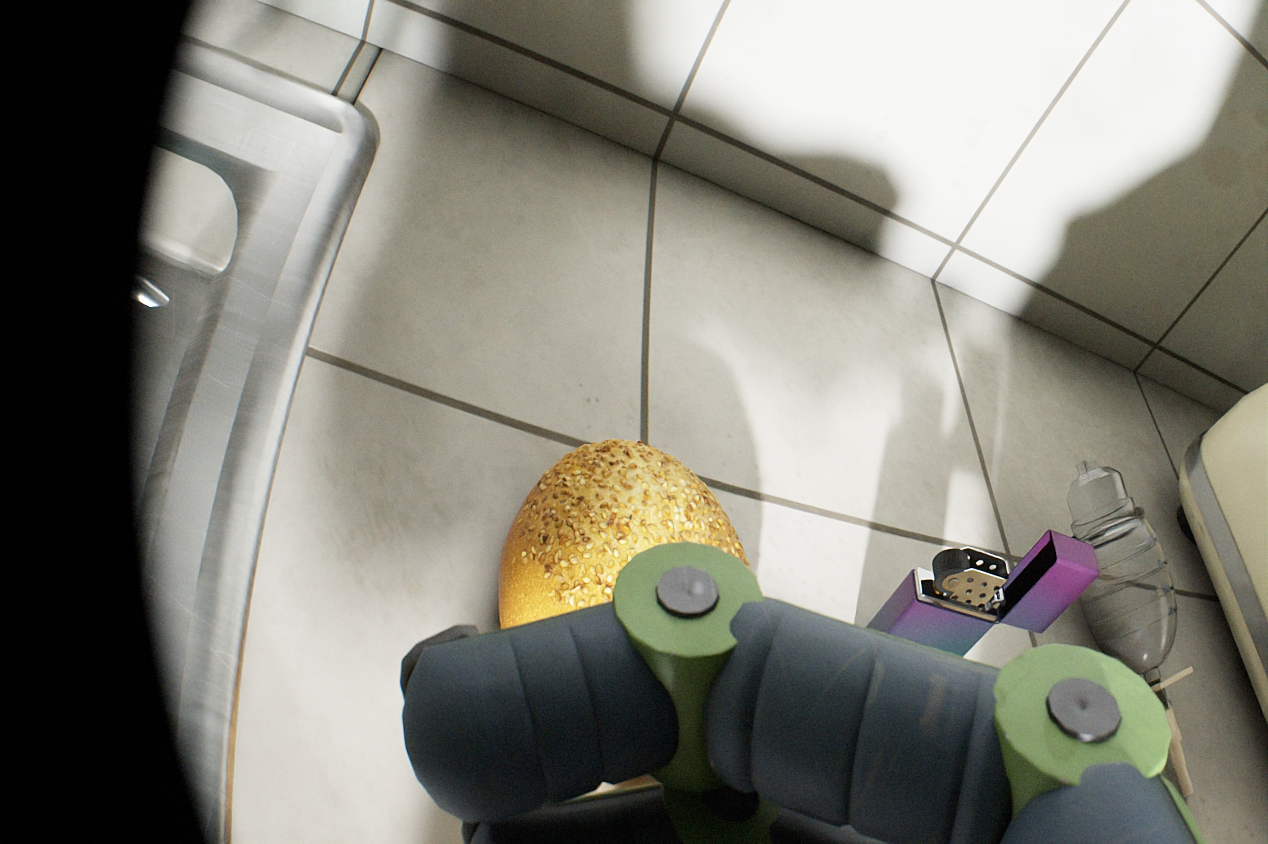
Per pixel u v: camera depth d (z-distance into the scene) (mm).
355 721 133
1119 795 64
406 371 191
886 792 67
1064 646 78
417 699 52
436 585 169
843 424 317
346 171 198
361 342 182
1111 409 470
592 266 269
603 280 270
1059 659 77
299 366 160
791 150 349
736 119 329
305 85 196
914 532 309
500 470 202
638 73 299
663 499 195
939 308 411
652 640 65
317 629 135
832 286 362
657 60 299
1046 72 365
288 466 146
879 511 303
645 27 288
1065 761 66
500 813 55
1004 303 448
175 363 125
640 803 70
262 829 98
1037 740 68
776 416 295
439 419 193
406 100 237
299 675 125
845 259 381
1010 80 362
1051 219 421
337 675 134
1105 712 72
